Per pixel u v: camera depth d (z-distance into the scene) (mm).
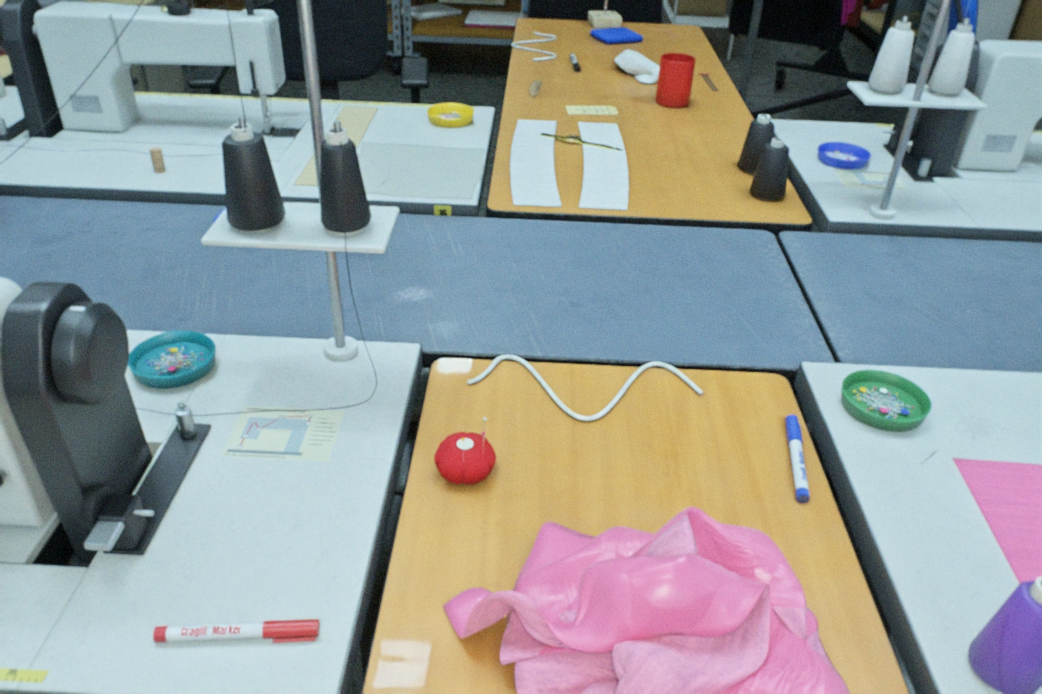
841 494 950
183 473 894
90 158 1610
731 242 1444
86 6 1638
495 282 1305
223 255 1349
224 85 4414
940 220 1498
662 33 2635
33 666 705
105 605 758
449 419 1024
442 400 1054
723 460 977
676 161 1746
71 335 721
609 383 1095
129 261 1323
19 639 726
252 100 1921
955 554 841
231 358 1081
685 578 667
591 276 1330
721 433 1018
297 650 726
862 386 1060
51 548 841
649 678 627
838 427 1003
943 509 894
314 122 919
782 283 1331
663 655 638
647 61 2199
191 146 1677
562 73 2242
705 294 1294
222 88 4371
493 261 1361
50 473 773
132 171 1565
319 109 913
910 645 767
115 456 845
